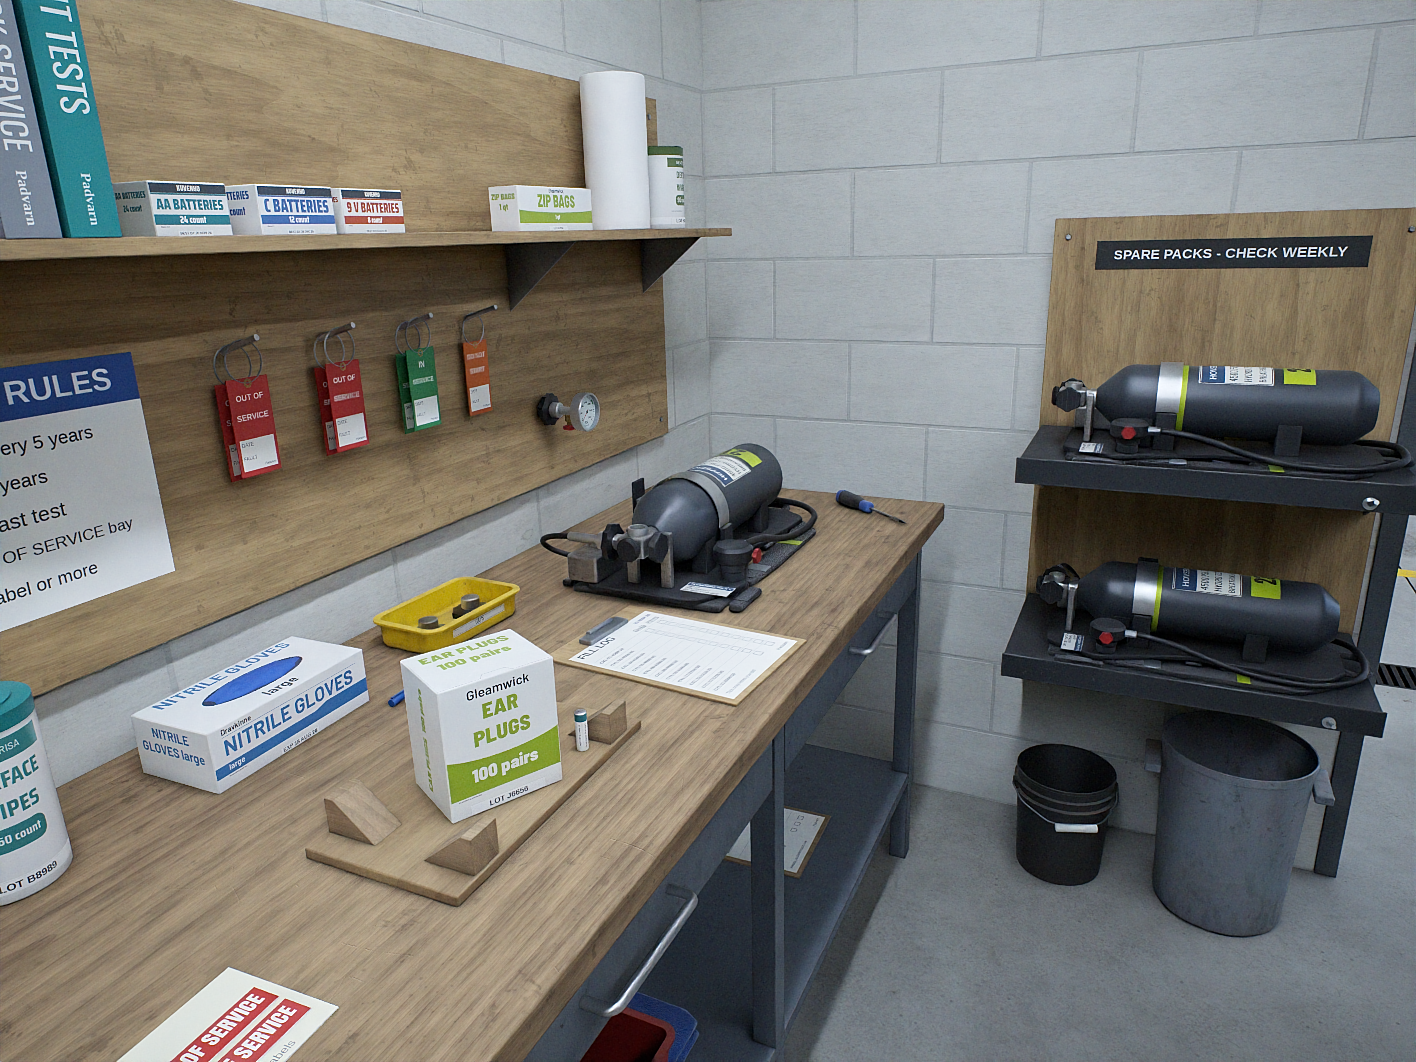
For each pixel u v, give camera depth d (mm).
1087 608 2033
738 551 1576
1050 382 2178
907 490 2421
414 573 1598
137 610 1138
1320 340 1931
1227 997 1890
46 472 1027
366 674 1349
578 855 940
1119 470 1780
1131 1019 1845
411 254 1487
